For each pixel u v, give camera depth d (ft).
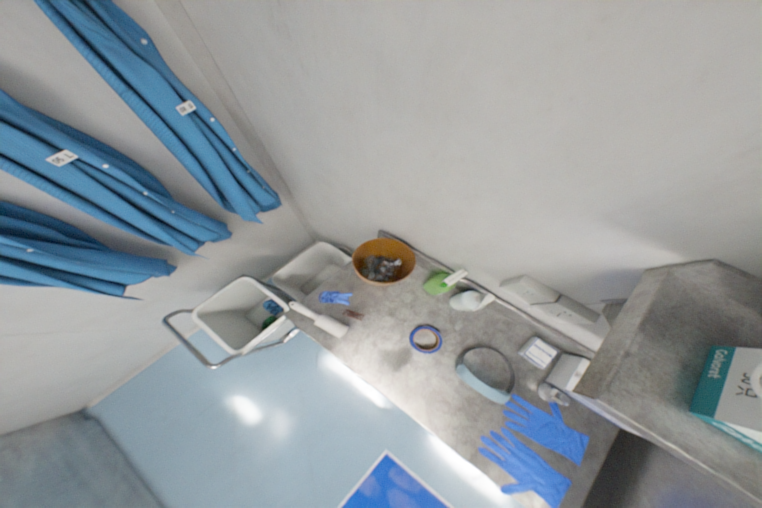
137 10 1.395
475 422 2.013
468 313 2.442
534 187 1.051
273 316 4.315
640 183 0.800
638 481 1.758
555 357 2.253
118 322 3.254
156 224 2.030
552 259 1.373
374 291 2.545
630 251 1.034
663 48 0.550
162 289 3.361
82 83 1.459
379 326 2.376
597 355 0.886
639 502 1.670
